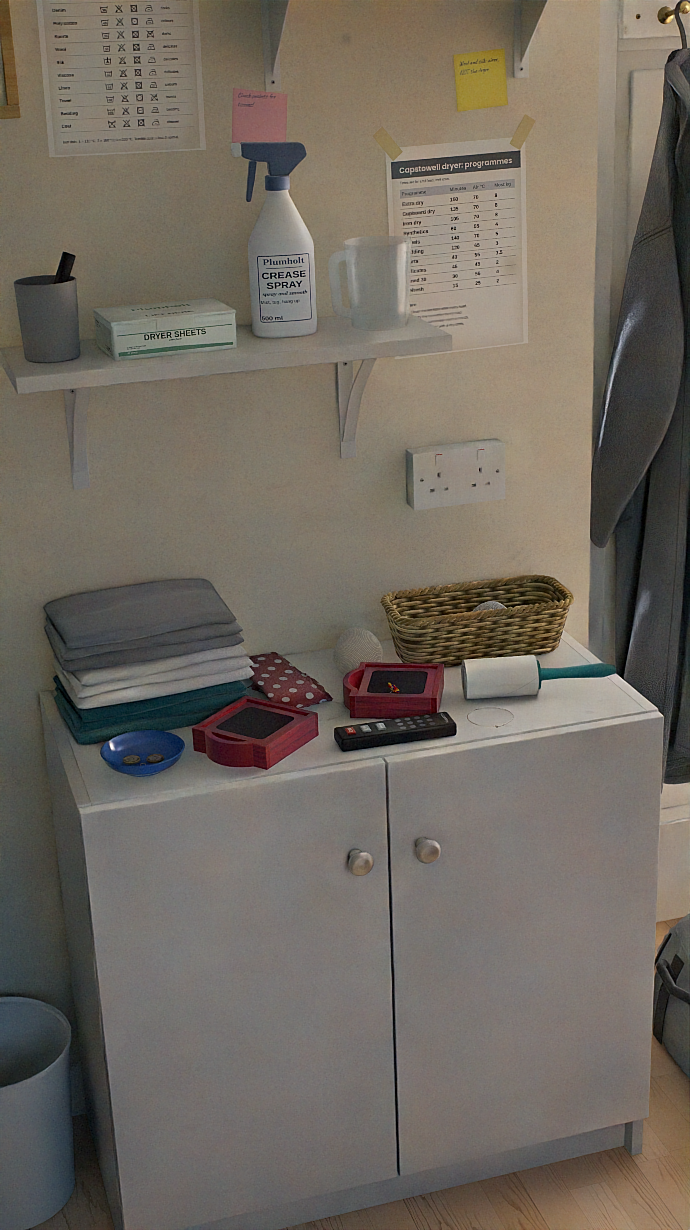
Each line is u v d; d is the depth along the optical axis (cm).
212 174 222.4
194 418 233.2
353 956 221.7
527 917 228.0
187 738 221.4
